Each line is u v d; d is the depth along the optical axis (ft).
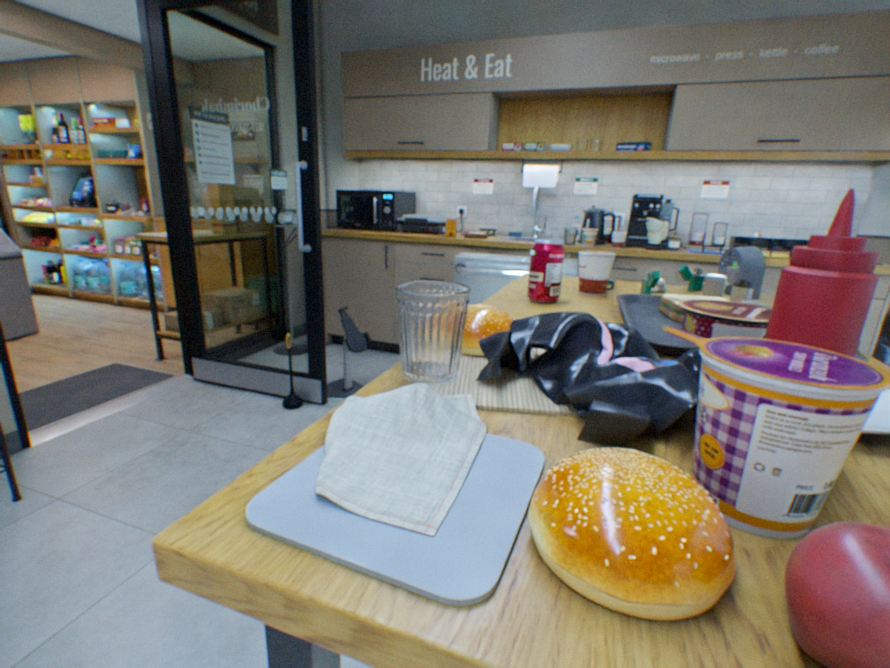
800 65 8.254
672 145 9.238
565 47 9.437
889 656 0.574
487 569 0.820
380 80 10.920
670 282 8.922
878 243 9.166
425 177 11.948
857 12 7.824
